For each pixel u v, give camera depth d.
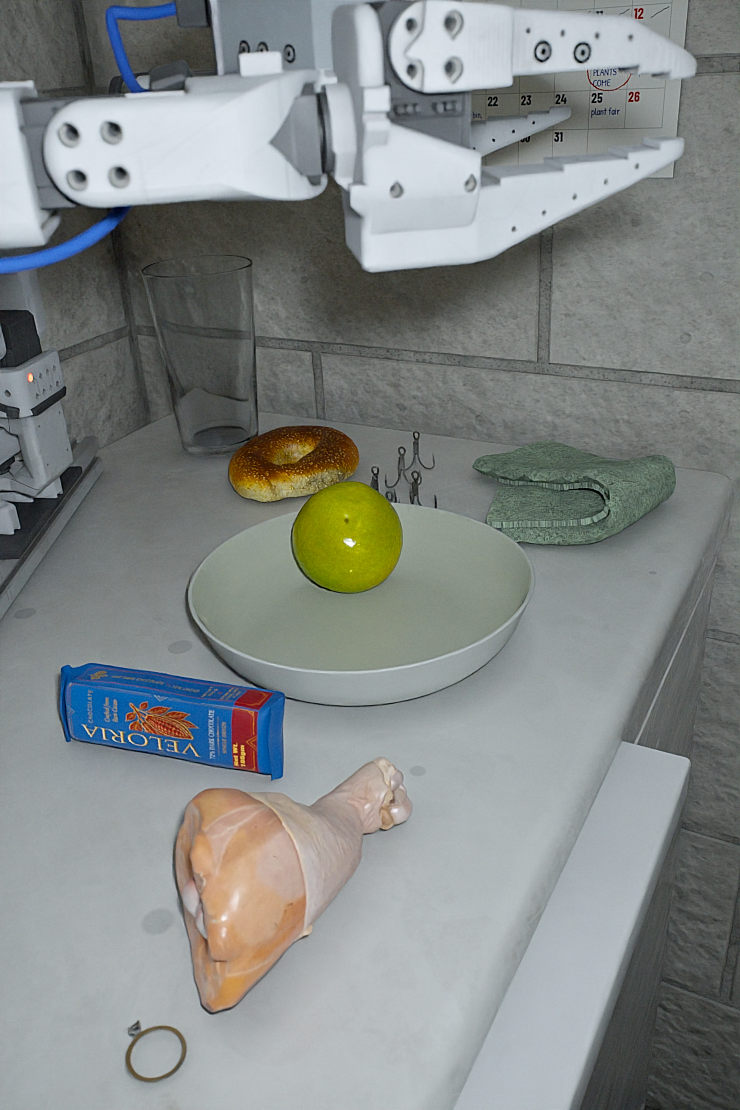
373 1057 0.315
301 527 0.557
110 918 0.372
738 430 0.753
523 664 0.511
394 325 0.857
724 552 0.803
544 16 0.248
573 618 0.549
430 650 0.520
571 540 0.619
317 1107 0.301
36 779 0.448
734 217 0.689
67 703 0.455
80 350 0.951
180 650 0.541
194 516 0.701
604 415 0.800
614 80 0.685
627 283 0.745
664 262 0.725
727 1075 1.067
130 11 0.315
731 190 0.682
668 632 0.555
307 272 0.875
